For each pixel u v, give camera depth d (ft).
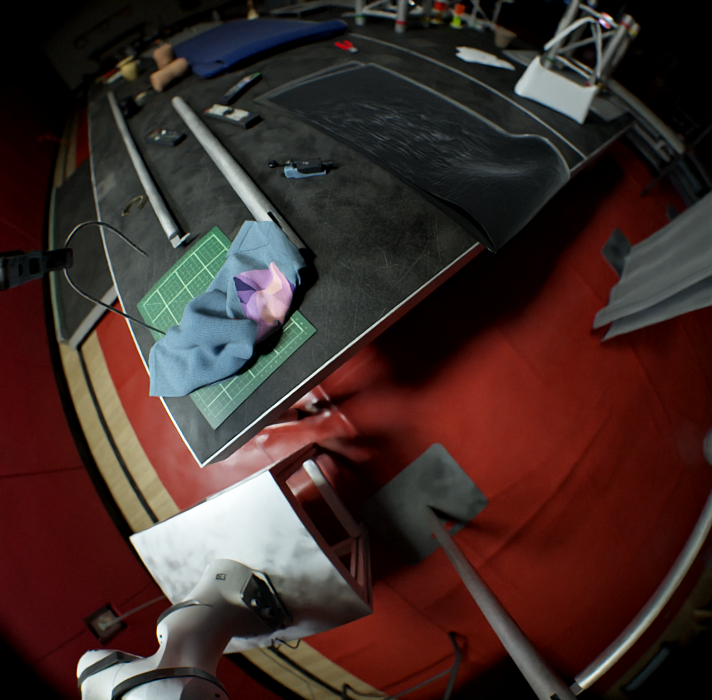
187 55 2.236
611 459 2.924
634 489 2.769
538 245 3.648
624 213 3.898
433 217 1.461
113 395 3.275
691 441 2.810
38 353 2.765
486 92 1.842
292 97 1.752
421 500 2.950
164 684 0.325
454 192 1.375
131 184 1.653
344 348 1.315
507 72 2.027
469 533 2.844
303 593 1.373
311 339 1.323
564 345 3.311
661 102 7.808
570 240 3.684
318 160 1.483
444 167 1.506
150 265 1.449
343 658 2.412
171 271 1.422
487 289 3.491
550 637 2.258
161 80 1.908
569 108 1.718
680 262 1.588
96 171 1.783
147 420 3.196
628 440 2.962
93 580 1.563
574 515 2.788
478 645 2.375
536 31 7.912
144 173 1.550
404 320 3.416
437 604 2.620
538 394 3.184
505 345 3.328
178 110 1.768
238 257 1.350
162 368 1.283
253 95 1.849
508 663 2.197
